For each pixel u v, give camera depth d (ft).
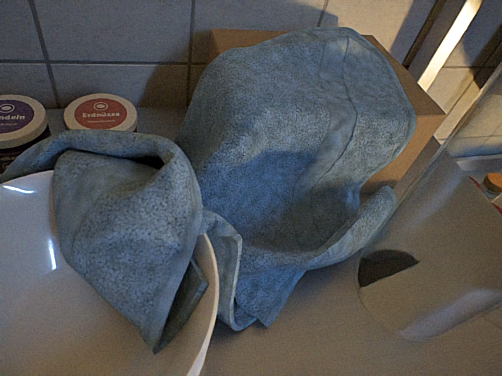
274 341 0.904
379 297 1.036
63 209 0.635
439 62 1.535
